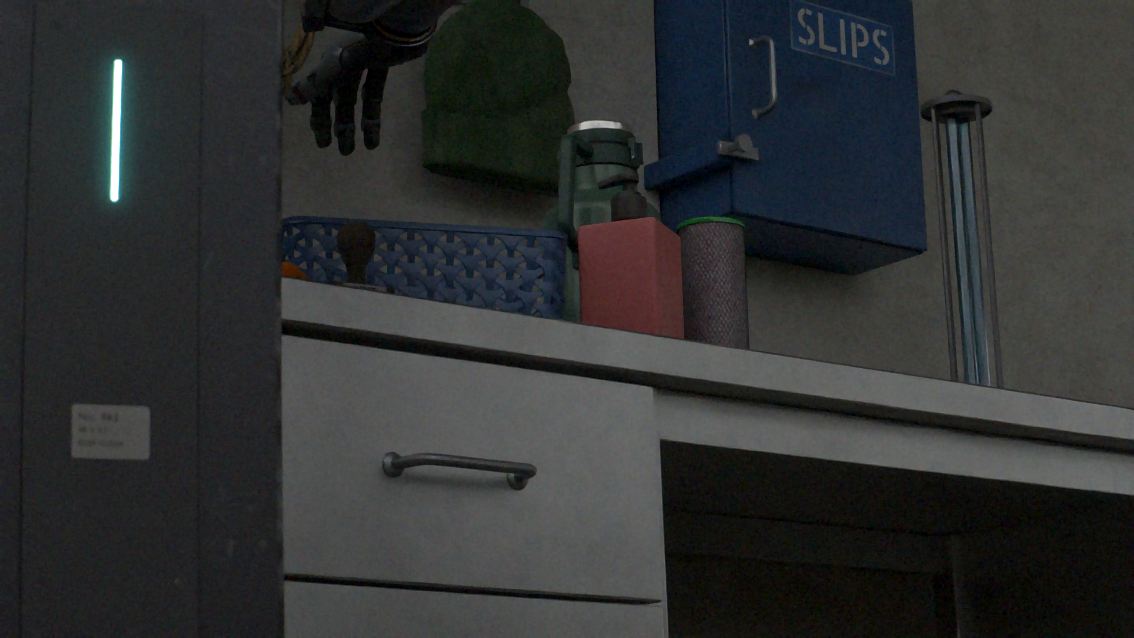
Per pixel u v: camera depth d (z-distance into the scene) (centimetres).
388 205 284.9
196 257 154.2
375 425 210.3
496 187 297.1
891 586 331.4
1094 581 318.4
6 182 149.9
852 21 328.4
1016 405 269.2
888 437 258.9
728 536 306.5
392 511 209.7
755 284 325.0
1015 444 272.9
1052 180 373.5
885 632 328.8
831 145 320.8
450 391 216.8
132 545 148.1
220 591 150.2
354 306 210.0
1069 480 278.2
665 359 234.5
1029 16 377.6
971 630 330.7
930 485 298.0
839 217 319.1
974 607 330.9
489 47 292.0
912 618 333.0
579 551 223.5
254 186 157.3
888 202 326.3
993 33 370.7
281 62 160.2
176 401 151.5
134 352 151.0
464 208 292.9
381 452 210.1
